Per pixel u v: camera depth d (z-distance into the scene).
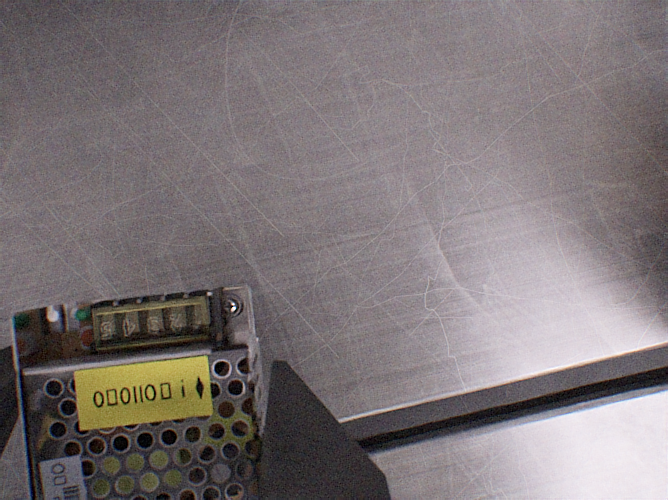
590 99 0.302
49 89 0.291
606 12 0.302
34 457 0.143
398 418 0.308
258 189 0.295
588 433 0.300
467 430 0.300
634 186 0.302
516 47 0.300
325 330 0.295
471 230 0.299
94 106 0.292
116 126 0.292
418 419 0.309
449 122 0.299
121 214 0.292
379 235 0.297
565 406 0.302
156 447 0.144
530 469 0.299
